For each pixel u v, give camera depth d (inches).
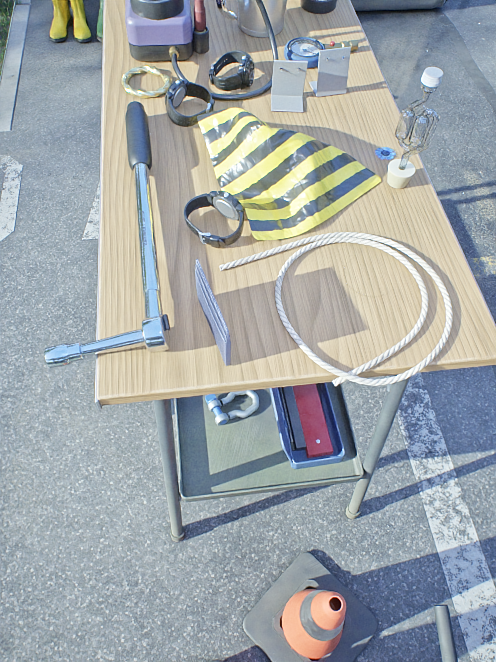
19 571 46.48
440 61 90.65
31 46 89.40
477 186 74.38
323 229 28.37
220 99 33.91
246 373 23.59
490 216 71.32
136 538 48.19
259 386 23.76
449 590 46.68
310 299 25.87
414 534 49.10
